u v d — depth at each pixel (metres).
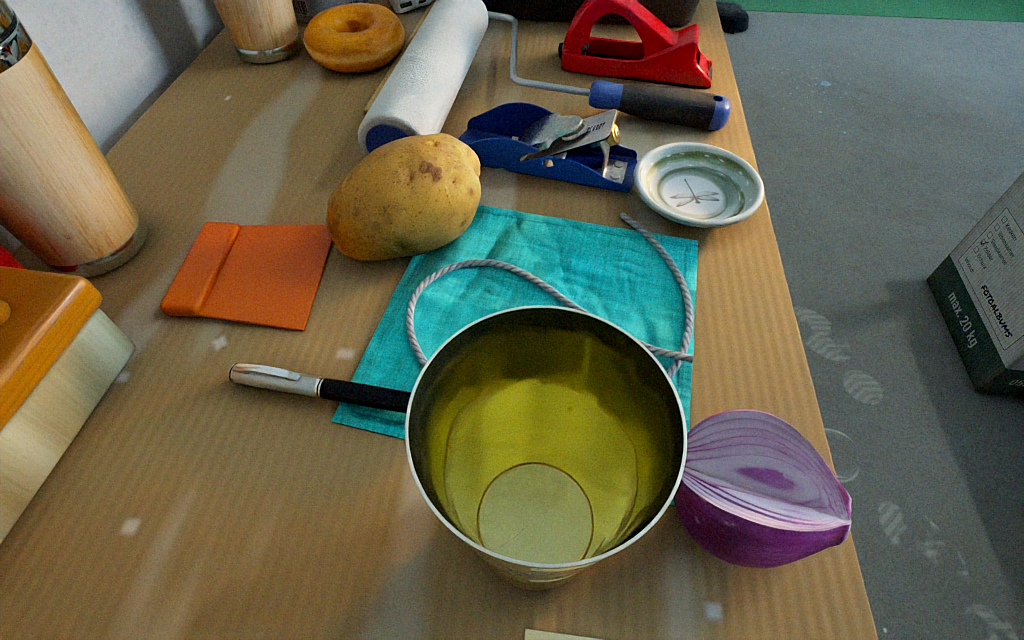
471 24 0.536
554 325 0.217
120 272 0.397
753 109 1.854
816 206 1.551
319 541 0.280
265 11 0.539
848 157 1.688
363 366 0.344
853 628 0.254
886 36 2.160
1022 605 0.925
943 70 1.998
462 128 0.505
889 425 1.132
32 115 0.310
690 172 0.449
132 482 0.300
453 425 0.229
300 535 0.282
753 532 0.227
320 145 0.491
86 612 0.260
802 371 0.341
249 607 0.261
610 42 0.571
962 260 1.259
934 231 1.484
